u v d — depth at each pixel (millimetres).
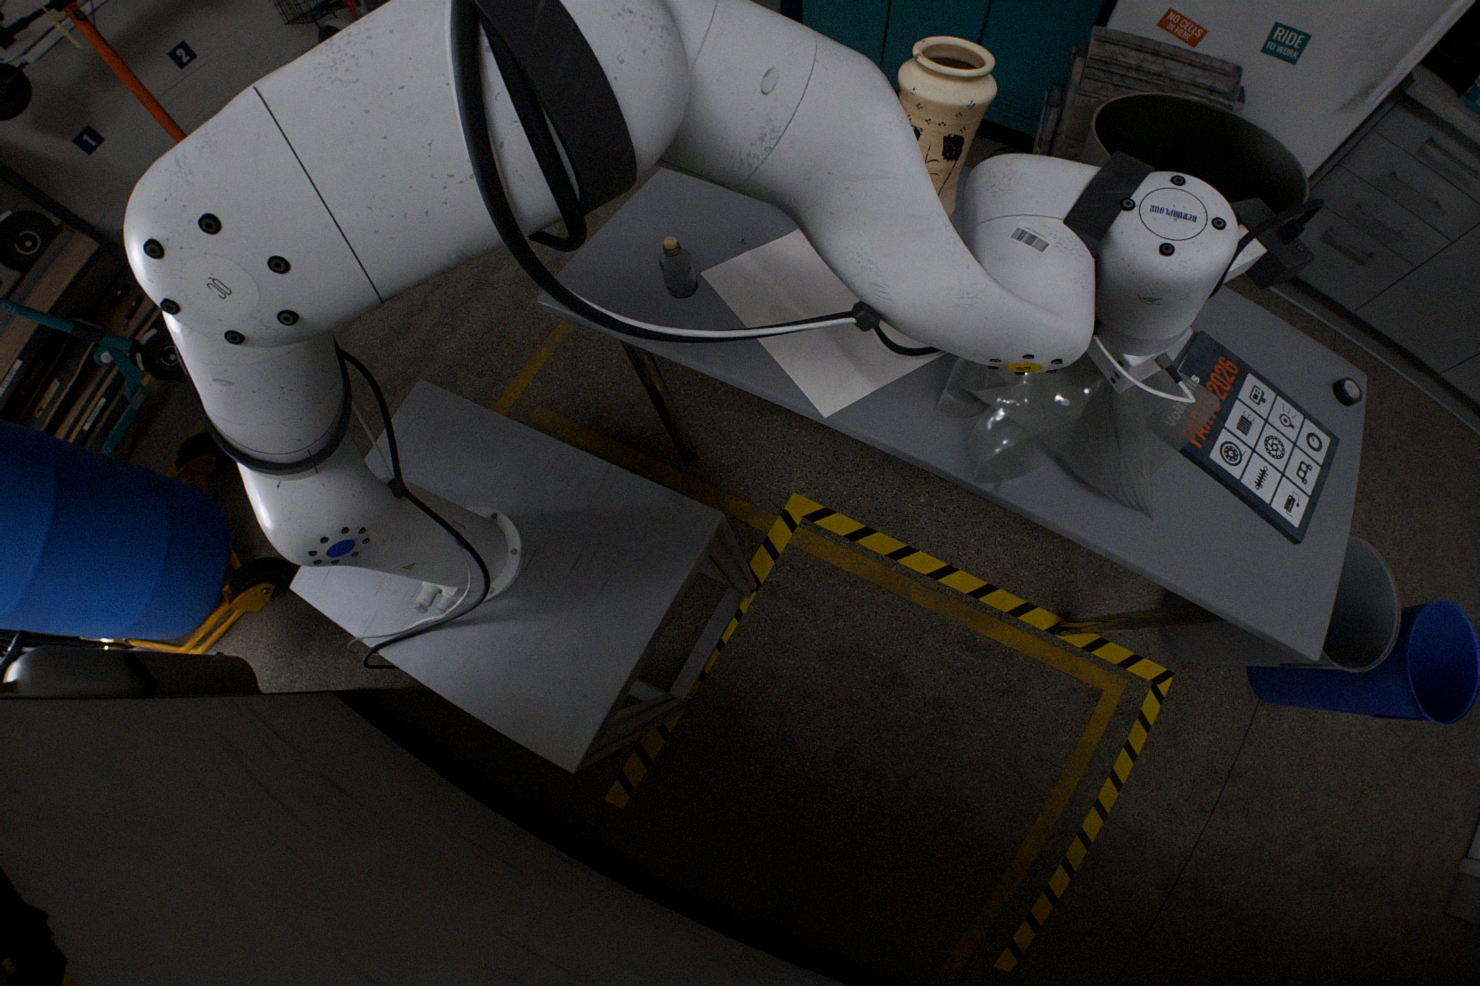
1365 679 876
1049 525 642
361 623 620
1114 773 1219
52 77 971
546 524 648
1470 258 976
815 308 707
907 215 214
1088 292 269
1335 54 760
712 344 696
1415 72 724
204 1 1267
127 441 1523
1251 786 1189
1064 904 1138
